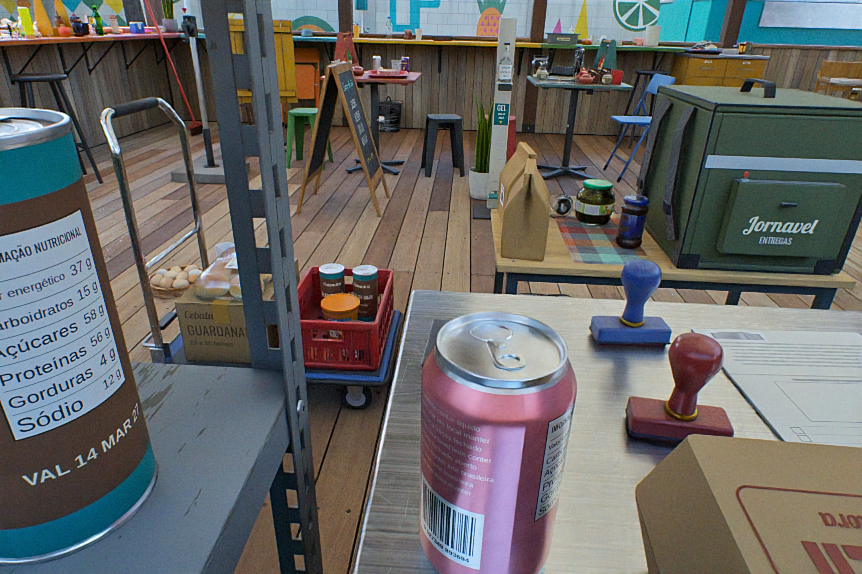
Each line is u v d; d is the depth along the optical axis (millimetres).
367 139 3598
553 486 234
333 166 4674
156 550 256
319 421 1705
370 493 314
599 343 461
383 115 6050
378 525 293
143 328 2185
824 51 5800
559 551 282
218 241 3051
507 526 230
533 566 250
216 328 1651
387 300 1830
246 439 325
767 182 1321
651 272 434
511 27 3187
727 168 1338
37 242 205
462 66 6080
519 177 1622
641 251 1561
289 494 1441
